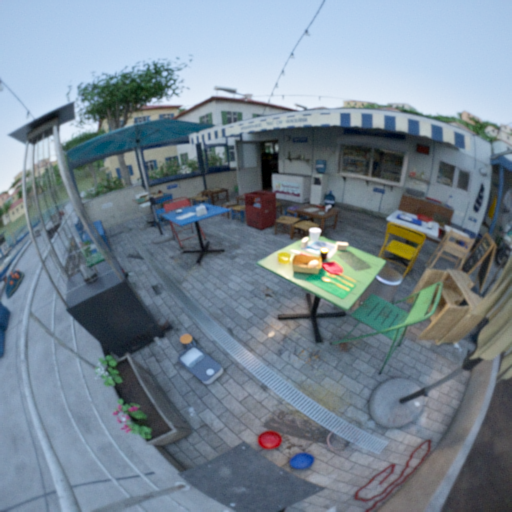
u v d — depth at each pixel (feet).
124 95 10.817
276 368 4.432
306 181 15.276
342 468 1.854
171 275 8.019
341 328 5.367
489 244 4.241
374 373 3.971
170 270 8.350
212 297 6.794
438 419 2.119
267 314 6.040
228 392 3.888
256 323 5.745
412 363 3.953
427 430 1.981
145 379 3.494
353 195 14.275
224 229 12.006
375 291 5.345
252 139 18.028
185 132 9.352
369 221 12.829
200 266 8.526
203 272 8.123
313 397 3.672
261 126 8.844
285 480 1.289
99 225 11.396
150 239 11.482
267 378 4.190
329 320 5.673
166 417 2.583
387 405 2.947
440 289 2.826
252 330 5.522
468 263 5.761
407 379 3.420
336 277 3.809
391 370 3.937
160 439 2.125
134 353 4.706
